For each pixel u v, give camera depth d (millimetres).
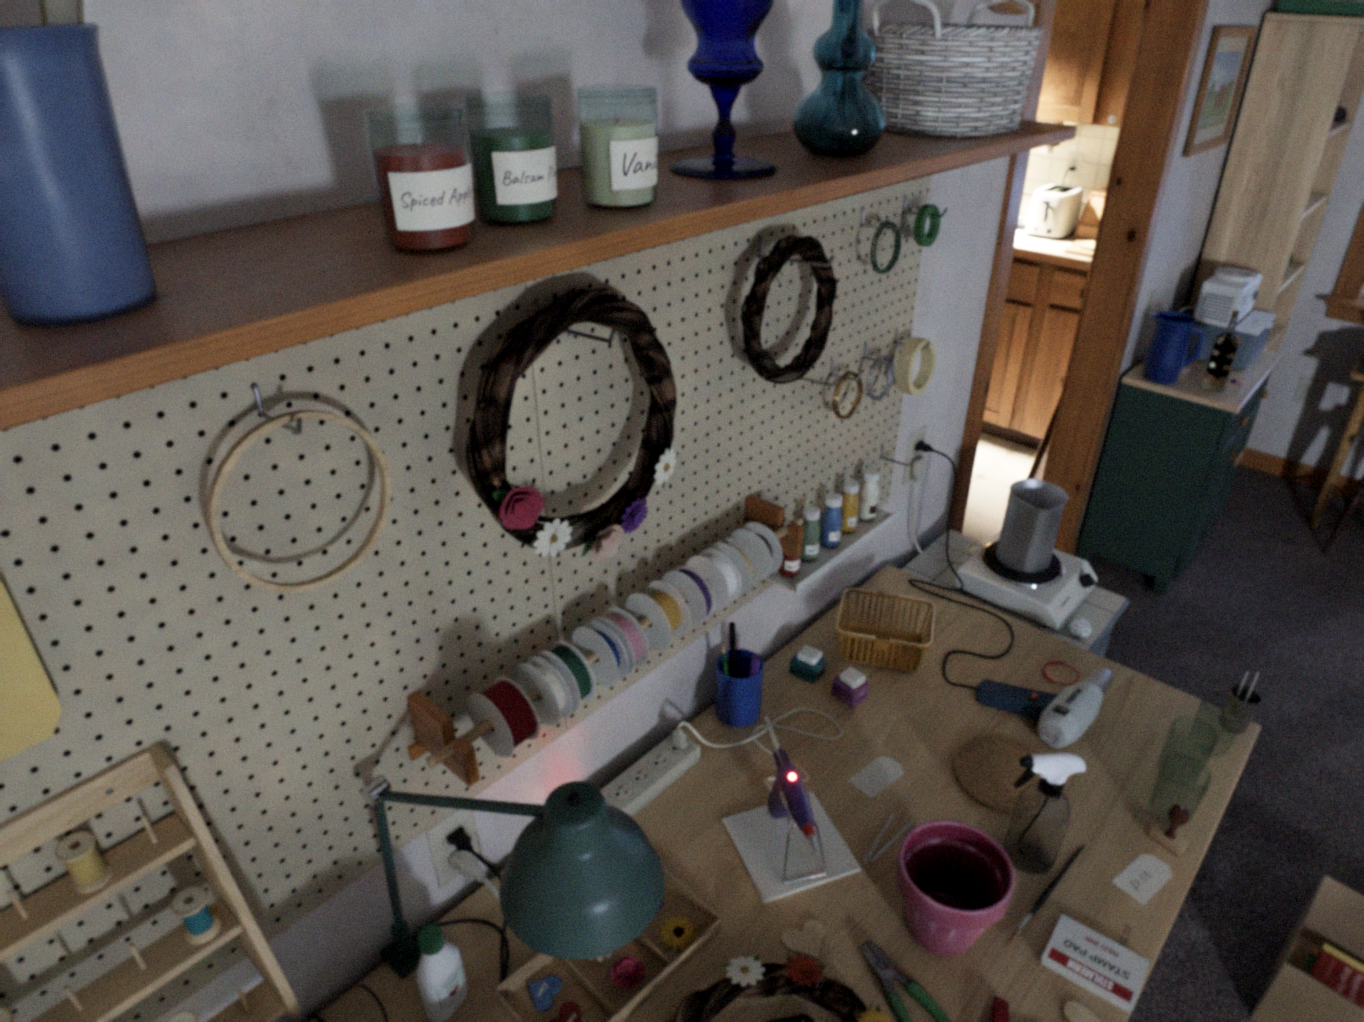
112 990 733
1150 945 1119
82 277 475
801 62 1143
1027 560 1779
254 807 869
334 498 820
